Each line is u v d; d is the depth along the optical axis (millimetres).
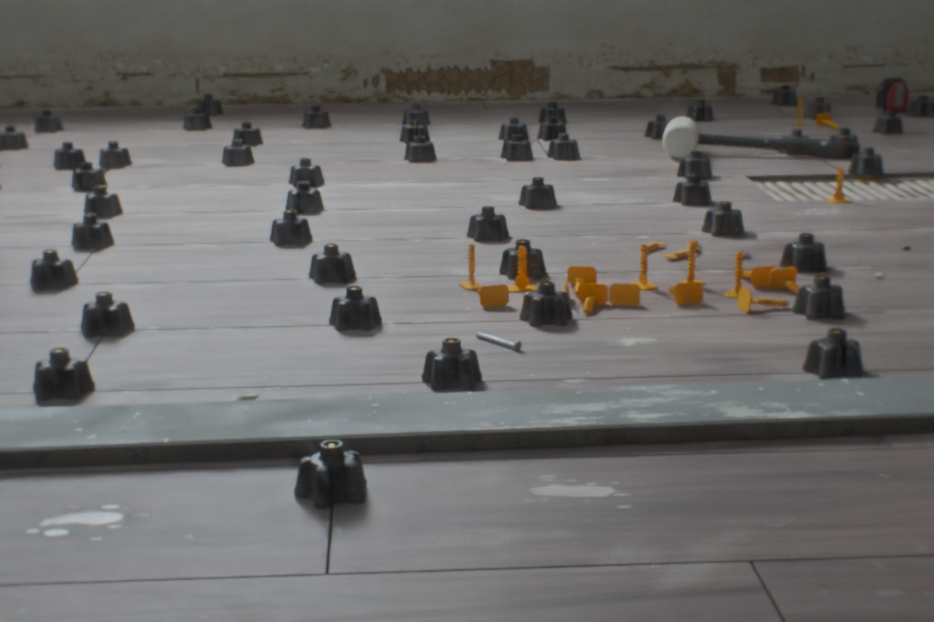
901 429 1253
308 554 1037
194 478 1175
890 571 1004
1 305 1679
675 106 3179
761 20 3288
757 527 1074
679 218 2091
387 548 1046
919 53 3326
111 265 1856
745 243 1939
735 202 2194
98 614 954
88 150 2698
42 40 3217
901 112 3054
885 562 1017
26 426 1242
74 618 949
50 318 1625
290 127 2944
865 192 2293
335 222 2087
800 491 1138
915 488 1142
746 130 2851
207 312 1643
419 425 1234
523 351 1492
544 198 2161
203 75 3253
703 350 1489
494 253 1899
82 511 1114
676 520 1087
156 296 1710
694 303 1657
